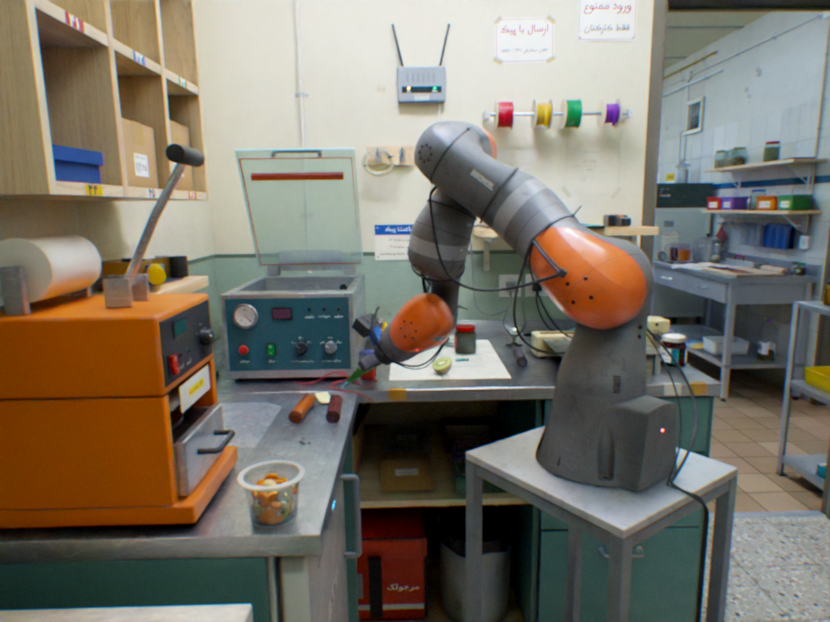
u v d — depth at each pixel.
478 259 2.207
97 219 1.361
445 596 1.853
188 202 1.929
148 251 1.626
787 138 4.293
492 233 1.953
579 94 2.108
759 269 4.457
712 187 5.276
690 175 5.771
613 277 1.003
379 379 1.660
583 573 1.690
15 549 0.867
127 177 1.050
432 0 2.040
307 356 1.633
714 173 5.320
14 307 0.846
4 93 0.771
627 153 2.150
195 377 0.967
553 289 1.059
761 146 4.609
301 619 0.935
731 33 5.004
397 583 1.818
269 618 0.905
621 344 1.115
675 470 1.112
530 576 1.723
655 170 2.158
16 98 0.773
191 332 0.962
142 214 1.593
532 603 1.724
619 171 2.161
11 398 0.847
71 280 0.916
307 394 1.534
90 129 0.983
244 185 1.810
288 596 0.927
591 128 2.131
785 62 4.301
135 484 0.874
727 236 5.122
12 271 0.836
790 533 2.487
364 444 2.048
